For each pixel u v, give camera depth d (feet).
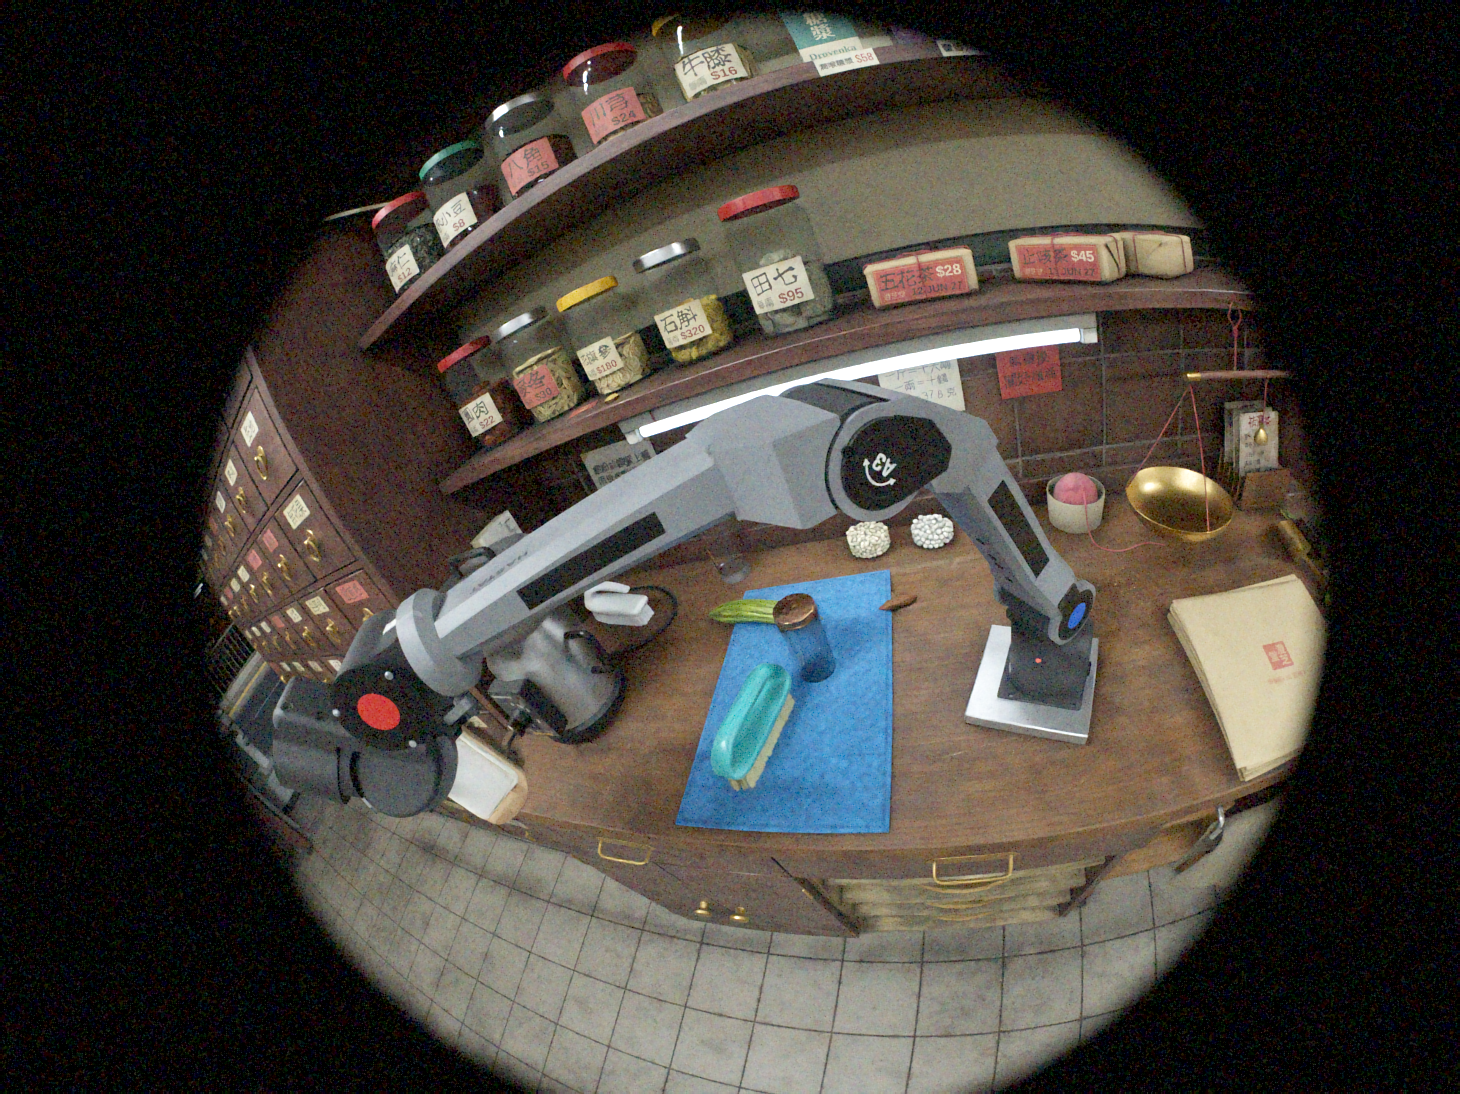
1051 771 1.312
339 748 0.623
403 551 1.941
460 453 2.331
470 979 3.460
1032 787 1.301
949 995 2.563
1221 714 1.074
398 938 3.948
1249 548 1.522
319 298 1.372
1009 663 1.564
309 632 2.520
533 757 2.155
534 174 1.303
